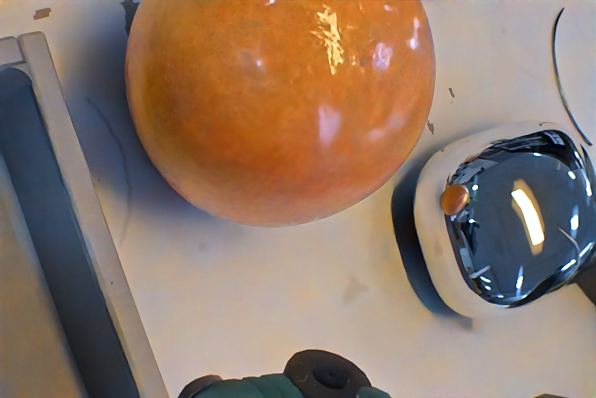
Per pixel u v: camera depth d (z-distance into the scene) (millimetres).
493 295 371
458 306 382
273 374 139
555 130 402
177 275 316
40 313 275
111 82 312
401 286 391
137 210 310
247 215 276
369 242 383
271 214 272
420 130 276
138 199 311
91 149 302
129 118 314
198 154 256
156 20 255
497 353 429
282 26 239
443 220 371
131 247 306
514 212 366
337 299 365
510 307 378
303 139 248
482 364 420
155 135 264
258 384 134
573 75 525
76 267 259
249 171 255
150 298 307
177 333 312
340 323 364
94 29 311
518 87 481
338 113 247
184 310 315
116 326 253
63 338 276
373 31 247
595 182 422
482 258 367
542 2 516
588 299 492
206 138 251
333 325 361
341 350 361
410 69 258
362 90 247
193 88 246
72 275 262
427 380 392
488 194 367
